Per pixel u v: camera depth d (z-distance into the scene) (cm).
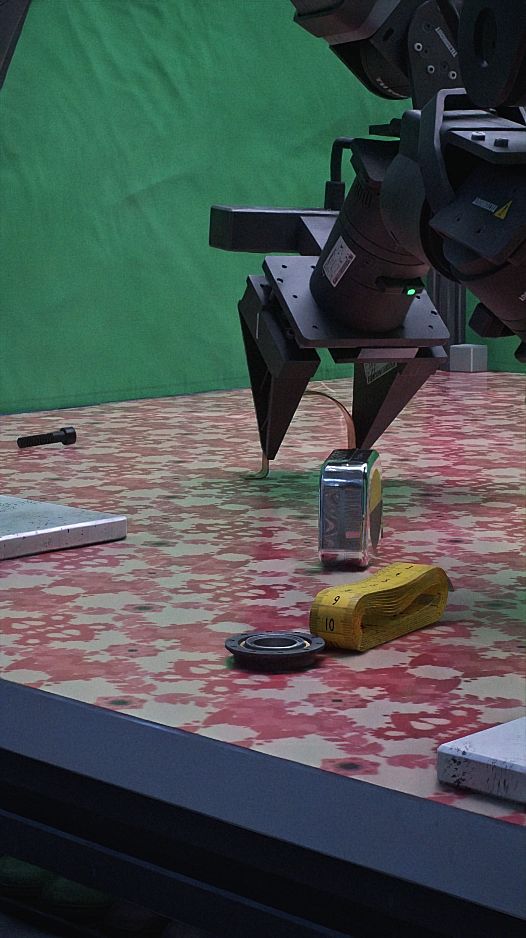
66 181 156.0
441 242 82.9
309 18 102.5
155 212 164.2
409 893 55.7
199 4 165.8
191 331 168.7
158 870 64.0
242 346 173.9
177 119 165.1
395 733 60.1
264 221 113.0
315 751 58.2
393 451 128.7
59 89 154.5
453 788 54.4
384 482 114.4
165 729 61.4
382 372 114.5
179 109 165.2
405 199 84.5
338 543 86.8
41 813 69.8
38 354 155.6
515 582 83.9
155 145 163.5
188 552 91.8
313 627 71.0
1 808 70.4
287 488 112.2
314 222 114.1
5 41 92.4
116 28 159.1
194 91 166.4
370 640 71.4
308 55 175.0
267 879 61.6
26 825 69.1
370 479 87.2
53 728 65.6
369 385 116.0
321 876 58.3
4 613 78.3
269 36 171.6
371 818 55.1
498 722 61.3
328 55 177.1
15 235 152.7
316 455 126.9
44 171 154.1
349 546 86.7
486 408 155.2
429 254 83.5
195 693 65.2
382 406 114.9
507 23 73.8
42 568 88.0
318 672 68.0
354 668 68.6
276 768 57.8
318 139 177.1
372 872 56.7
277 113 173.2
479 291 78.7
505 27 74.0
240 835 60.8
